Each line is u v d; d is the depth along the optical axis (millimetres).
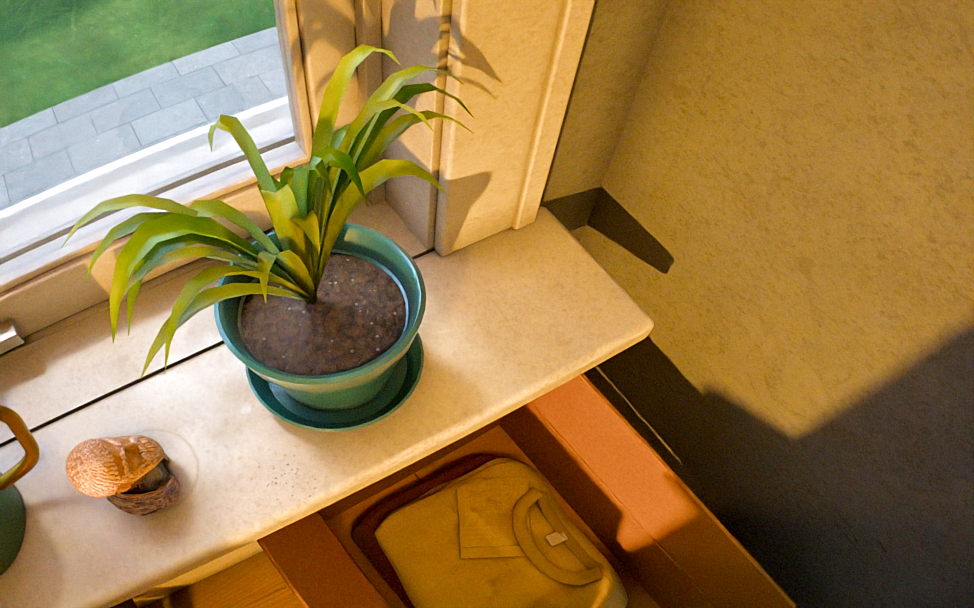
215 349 483
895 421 443
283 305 410
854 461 501
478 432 843
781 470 595
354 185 334
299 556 552
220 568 994
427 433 463
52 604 366
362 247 428
